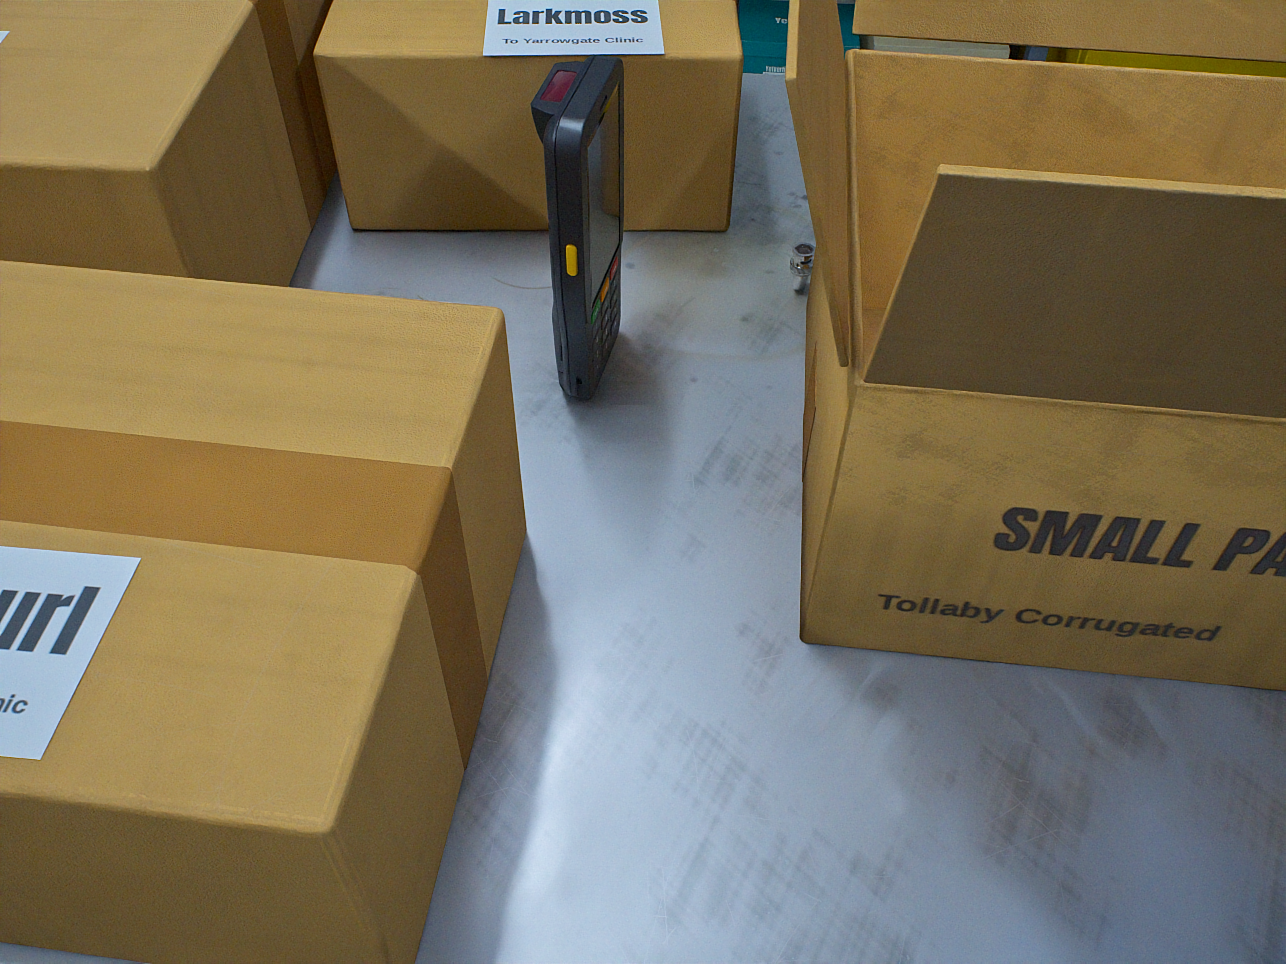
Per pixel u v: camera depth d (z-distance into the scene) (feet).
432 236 2.299
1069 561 1.437
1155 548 1.401
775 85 2.732
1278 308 0.995
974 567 1.467
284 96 2.097
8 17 1.876
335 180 2.430
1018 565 1.454
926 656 1.630
